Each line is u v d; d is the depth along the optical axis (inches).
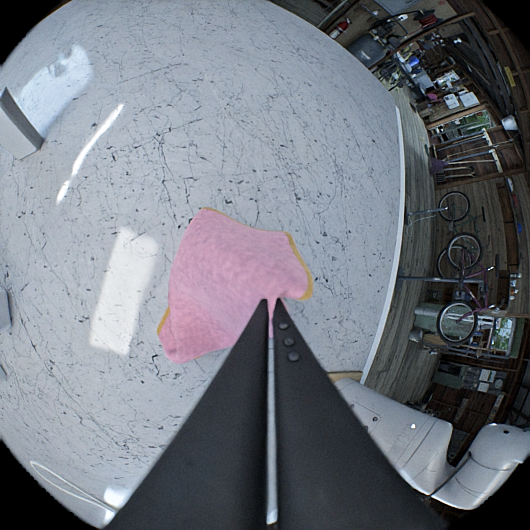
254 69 8.89
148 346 6.28
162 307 6.70
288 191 9.51
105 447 4.00
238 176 8.33
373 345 12.81
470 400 81.09
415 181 96.17
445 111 111.92
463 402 85.19
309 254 9.93
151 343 6.35
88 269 5.34
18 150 2.46
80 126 4.73
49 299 4.27
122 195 6.06
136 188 6.33
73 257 5.02
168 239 6.93
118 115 5.64
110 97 5.27
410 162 95.81
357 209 11.96
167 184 6.92
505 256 57.24
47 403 2.92
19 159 2.87
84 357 4.81
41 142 3.62
